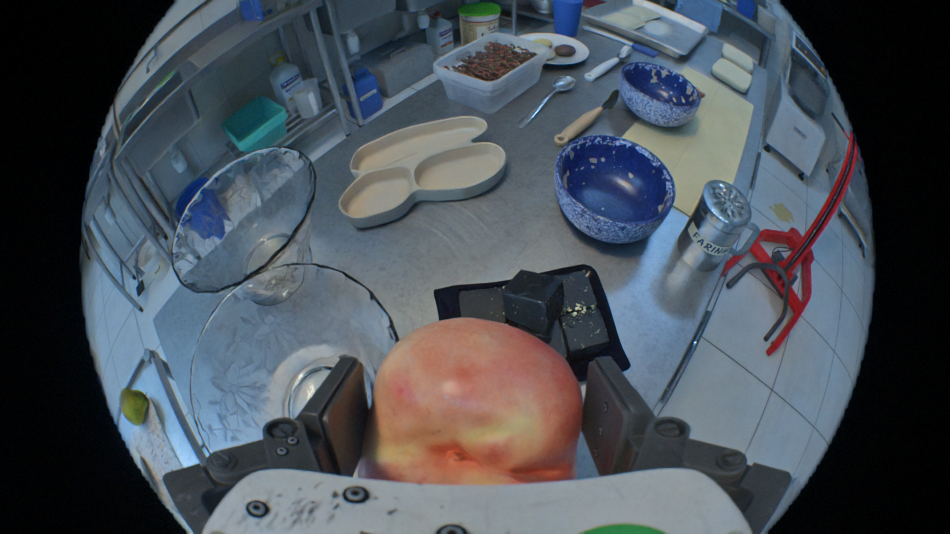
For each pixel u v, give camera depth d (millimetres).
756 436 1010
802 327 1224
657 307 412
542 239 472
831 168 1736
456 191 492
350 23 1551
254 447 79
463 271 452
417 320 420
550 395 109
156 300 1467
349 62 2116
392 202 510
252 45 1590
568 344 354
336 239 488
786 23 1283
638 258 450
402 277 451
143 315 1415
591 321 364
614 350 377
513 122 603
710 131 591
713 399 1133
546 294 332
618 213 476
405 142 579
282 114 1591
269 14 1308
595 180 502
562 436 107
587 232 431
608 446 99
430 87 679
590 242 466
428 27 2350
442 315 405
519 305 341
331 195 533
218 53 1110
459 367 110
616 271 442
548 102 635
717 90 685
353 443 108
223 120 1735
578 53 726
